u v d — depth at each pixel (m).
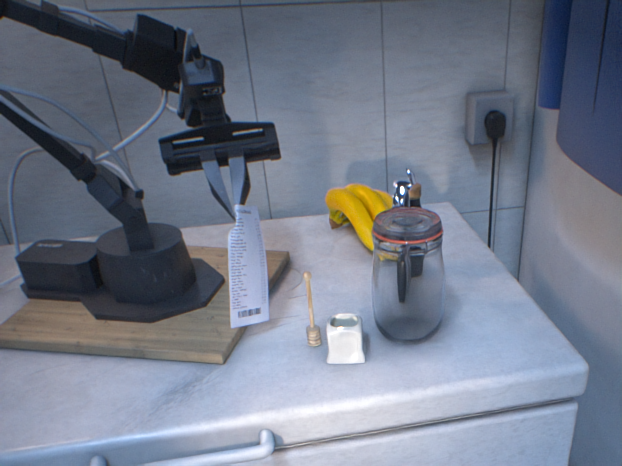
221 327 1.014
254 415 0.883
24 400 0.906
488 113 1.401
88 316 1.039
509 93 1.407
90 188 0.963
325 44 1.299
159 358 0.976
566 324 1.499
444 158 1.486
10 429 0.859
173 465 0.840
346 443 0.952
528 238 1.614
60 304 1.068
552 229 1.486
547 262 1.538
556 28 1.123
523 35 1.378
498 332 1.035
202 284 1.099
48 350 0.993
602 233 1.290
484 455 1.030
